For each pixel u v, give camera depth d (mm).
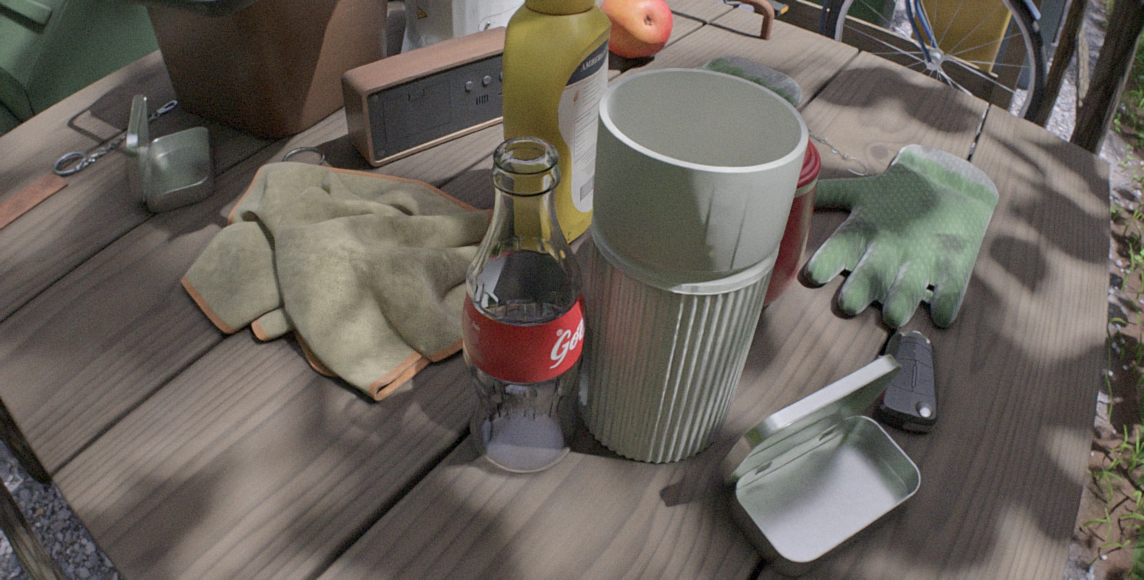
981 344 435
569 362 311
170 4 450
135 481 343
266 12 496
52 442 354
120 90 671
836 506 350
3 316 426
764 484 360
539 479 362
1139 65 3148
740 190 252
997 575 314
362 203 466
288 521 336
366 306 416
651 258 279
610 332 322
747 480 356
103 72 758
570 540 337
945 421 389
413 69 527
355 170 552
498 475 363
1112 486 1208
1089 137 1013
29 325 421
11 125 792
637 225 274
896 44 2252
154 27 562
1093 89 974
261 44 514
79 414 371
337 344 403
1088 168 620
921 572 319
